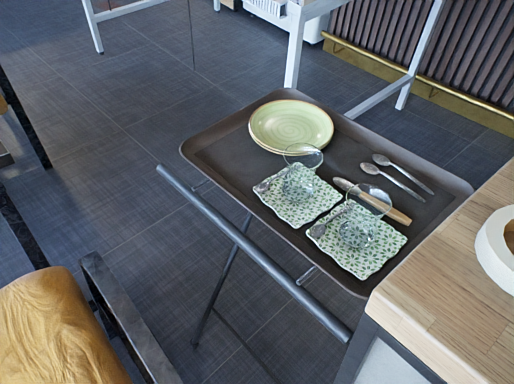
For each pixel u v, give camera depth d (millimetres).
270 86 2400
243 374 1317
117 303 779
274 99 943
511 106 2057
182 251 1614
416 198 752
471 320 375
